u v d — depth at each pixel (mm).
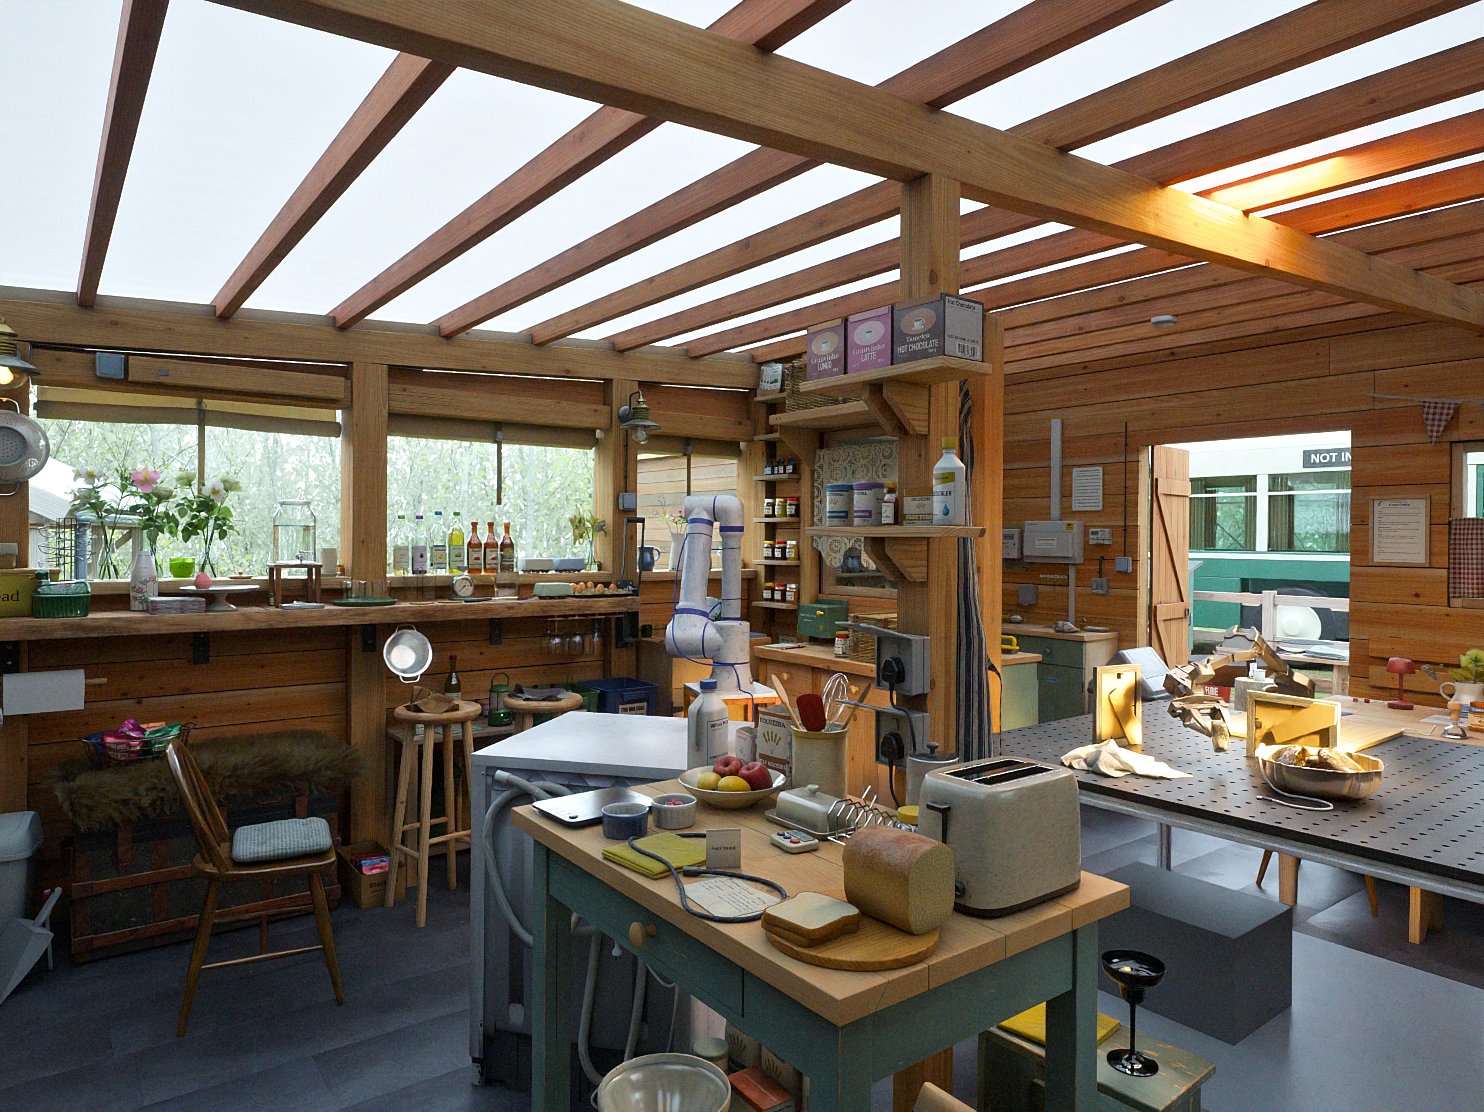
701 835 1771
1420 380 4362
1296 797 2085
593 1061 2400
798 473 5073
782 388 5104
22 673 3207
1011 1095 1943
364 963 3168
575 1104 2392
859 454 4653
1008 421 6212
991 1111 1897
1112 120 2068
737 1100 1961
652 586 4967
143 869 3233
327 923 2899
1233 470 11212
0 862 3088
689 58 1570
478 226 2677
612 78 1484
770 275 3747
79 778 3269
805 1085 1925
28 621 3109
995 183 2049
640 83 1514
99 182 2218
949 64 1866
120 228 2848
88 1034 2707
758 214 2942
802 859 1657
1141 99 2014
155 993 2951
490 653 4439
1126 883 2647
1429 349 4333
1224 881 3990
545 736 2676
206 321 3654
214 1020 2790
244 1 1211
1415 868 1696
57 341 3374
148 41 1573
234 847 2879
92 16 1669
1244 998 2318
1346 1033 2351
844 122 1781
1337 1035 2341
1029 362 5921
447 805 3785
